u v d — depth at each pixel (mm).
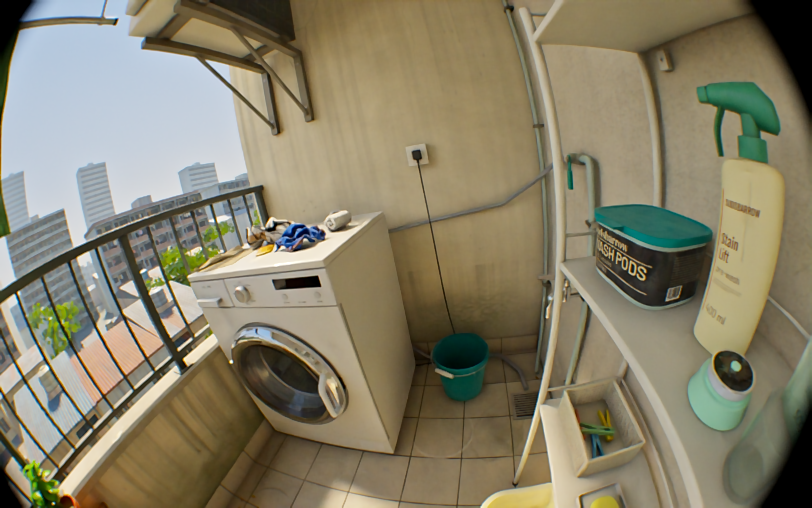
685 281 168
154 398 571
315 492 737
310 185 1204
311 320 672
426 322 1346
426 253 1204
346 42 904
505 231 1081
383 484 756
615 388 370
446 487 701
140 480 369
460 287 1229
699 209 191
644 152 299
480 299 1229
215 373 830
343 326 653
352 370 711
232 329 787
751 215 61
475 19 757
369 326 807
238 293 673
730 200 82
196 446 640
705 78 102
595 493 237
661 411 103
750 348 73
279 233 908
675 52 131
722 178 88
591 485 257
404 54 887
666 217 211
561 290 371
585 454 276
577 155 530
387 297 1011
